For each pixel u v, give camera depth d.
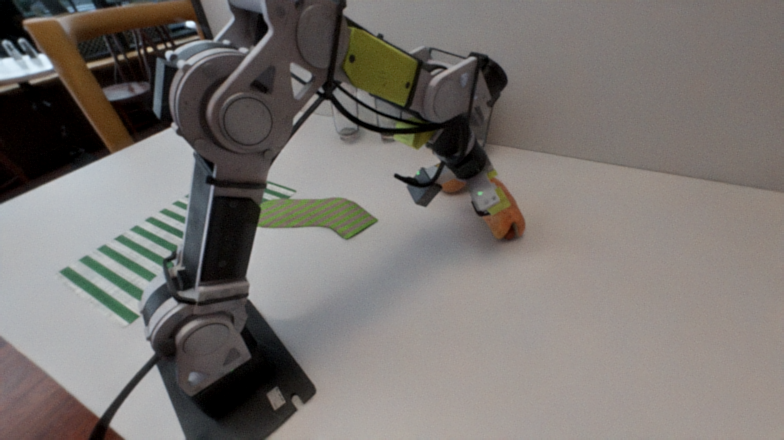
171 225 0.611
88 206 0.673
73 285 0.509
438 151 0.408
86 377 0.397
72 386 0.390
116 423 0.356
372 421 0.345
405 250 0.535
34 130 2.306
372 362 0.394
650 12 0.536
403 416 0.348
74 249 0.575
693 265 0.484
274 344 0.408
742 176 0.616
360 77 0.255
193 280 0.272
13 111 2.193
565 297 0.452
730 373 0.366
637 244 0.521
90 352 0.422
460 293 0.465
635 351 0.390
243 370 0.338
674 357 0.382
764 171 0.597
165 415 0.360
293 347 0.414
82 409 1.140
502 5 0.618
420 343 0.410
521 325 0.422
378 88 0.271
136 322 0.454
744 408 0.340
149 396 0.376
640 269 0.483
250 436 0.332
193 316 0.277
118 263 0.541
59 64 0.935
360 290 0.477
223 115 0.199
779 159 0.578
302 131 0.903
